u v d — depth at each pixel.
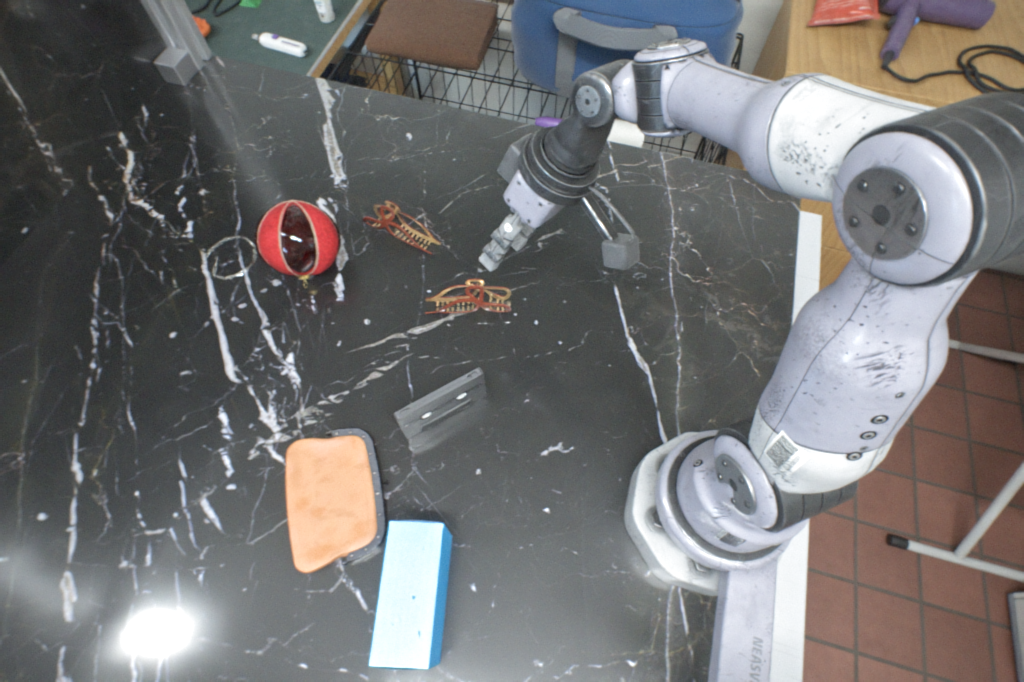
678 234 0.751
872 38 1.093
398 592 0.469
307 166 0.803
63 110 0.743
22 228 0.731
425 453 0.607
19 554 0.555
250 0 1.402
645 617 0.533
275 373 0.650
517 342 0.672
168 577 0.546
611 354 0.665
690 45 0.348
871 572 1.372
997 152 0.187
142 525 0.569
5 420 0.620
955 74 1.045
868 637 1.306
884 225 0.214
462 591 0.543
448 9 1.311
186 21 0.851
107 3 0.764
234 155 0.812
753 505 0.369
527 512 0.578
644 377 0.651
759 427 0.342
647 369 0.656
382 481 0.592
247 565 0.552
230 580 0.546
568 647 0.521
